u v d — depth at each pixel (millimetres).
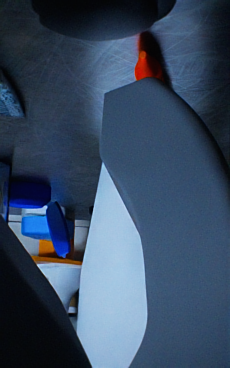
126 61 322
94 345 446
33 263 182
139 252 441
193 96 367
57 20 238
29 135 464
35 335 150
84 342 457
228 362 85
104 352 438
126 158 123
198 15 270
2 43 308
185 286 95
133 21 238
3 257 143
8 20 283
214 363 86
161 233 104
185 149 117
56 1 226
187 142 118
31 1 247
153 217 107
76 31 245
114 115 138
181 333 91
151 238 104
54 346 160
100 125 431
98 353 441
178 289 95
